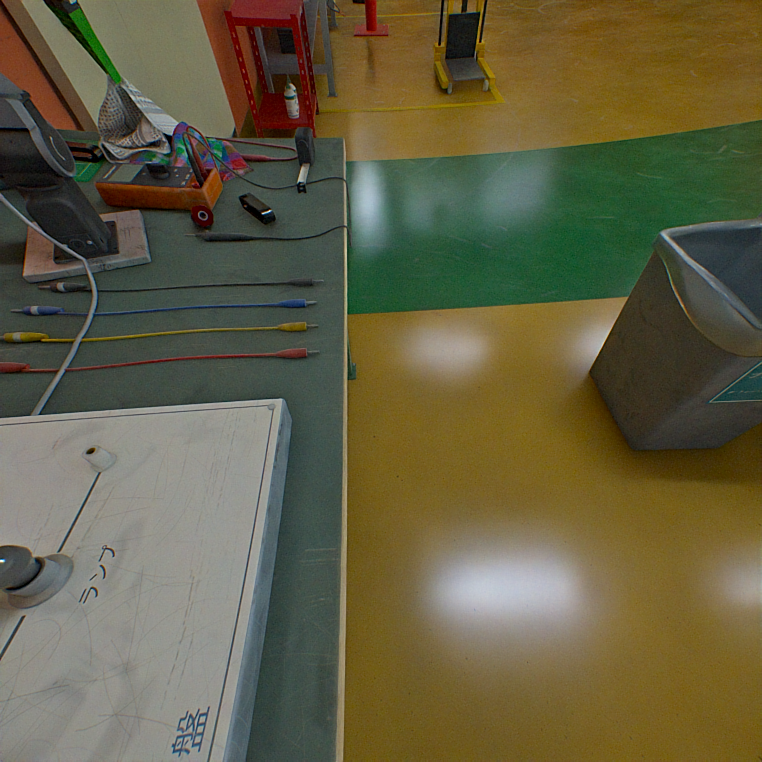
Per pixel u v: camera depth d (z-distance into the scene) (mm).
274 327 544
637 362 1239
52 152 557
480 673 958
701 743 913
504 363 1559
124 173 745
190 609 300
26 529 341
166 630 293
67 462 377
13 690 281
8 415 465
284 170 860
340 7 5334
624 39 4117
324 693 305
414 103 3386
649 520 1177
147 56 1568
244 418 403
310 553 363
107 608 303
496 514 1180
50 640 295
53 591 309
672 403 1118
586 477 1255
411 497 1213
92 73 1251
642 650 994
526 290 1843
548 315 1734
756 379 1011
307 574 352
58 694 278
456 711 921
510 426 1373
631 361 1266
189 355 520
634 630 1016
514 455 1302
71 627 298
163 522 339
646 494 1224
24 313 570
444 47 3697
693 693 956
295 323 542
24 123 538
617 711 931
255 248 677
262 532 331
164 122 890
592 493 1223
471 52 3706
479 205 2345
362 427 1375
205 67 2119
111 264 629
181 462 373
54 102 1171
